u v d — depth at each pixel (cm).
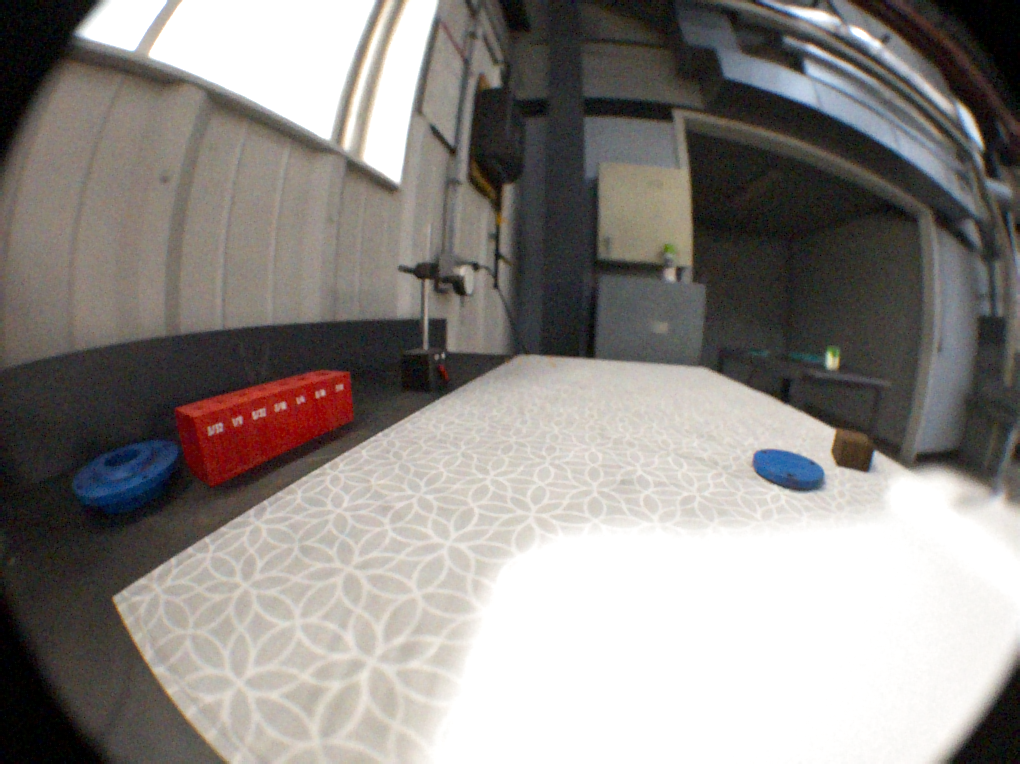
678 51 122.7
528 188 188.1
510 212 168.8
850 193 200.0
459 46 68.3
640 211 159.2
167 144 12.6
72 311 7.9
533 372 61.2
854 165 124.2
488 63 99.3
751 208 350.0
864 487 14.7
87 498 5.1
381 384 46.6
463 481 19.5
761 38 113.6
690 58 120.2
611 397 43.3
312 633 7.2
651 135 164.2
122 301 13.9
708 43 102.8
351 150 57.7
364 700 5.3
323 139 35.8
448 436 27.0
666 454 24.2
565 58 136.3
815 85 87.8
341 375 27.5
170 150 13.4
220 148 20.8
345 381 28.2
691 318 144.0
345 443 23.9
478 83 94.6
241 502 13.3
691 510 16.1
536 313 203.7
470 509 16.5
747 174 261.5
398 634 8.1
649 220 159.3
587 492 18.7
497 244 130.8
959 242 90.3
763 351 117.9
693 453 24.2
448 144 83.3
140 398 15.7
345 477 18.3
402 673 6.6
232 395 17.9
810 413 337.6
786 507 14.8
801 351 418.3
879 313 229.3
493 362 73.7
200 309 25.1
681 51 118.2
